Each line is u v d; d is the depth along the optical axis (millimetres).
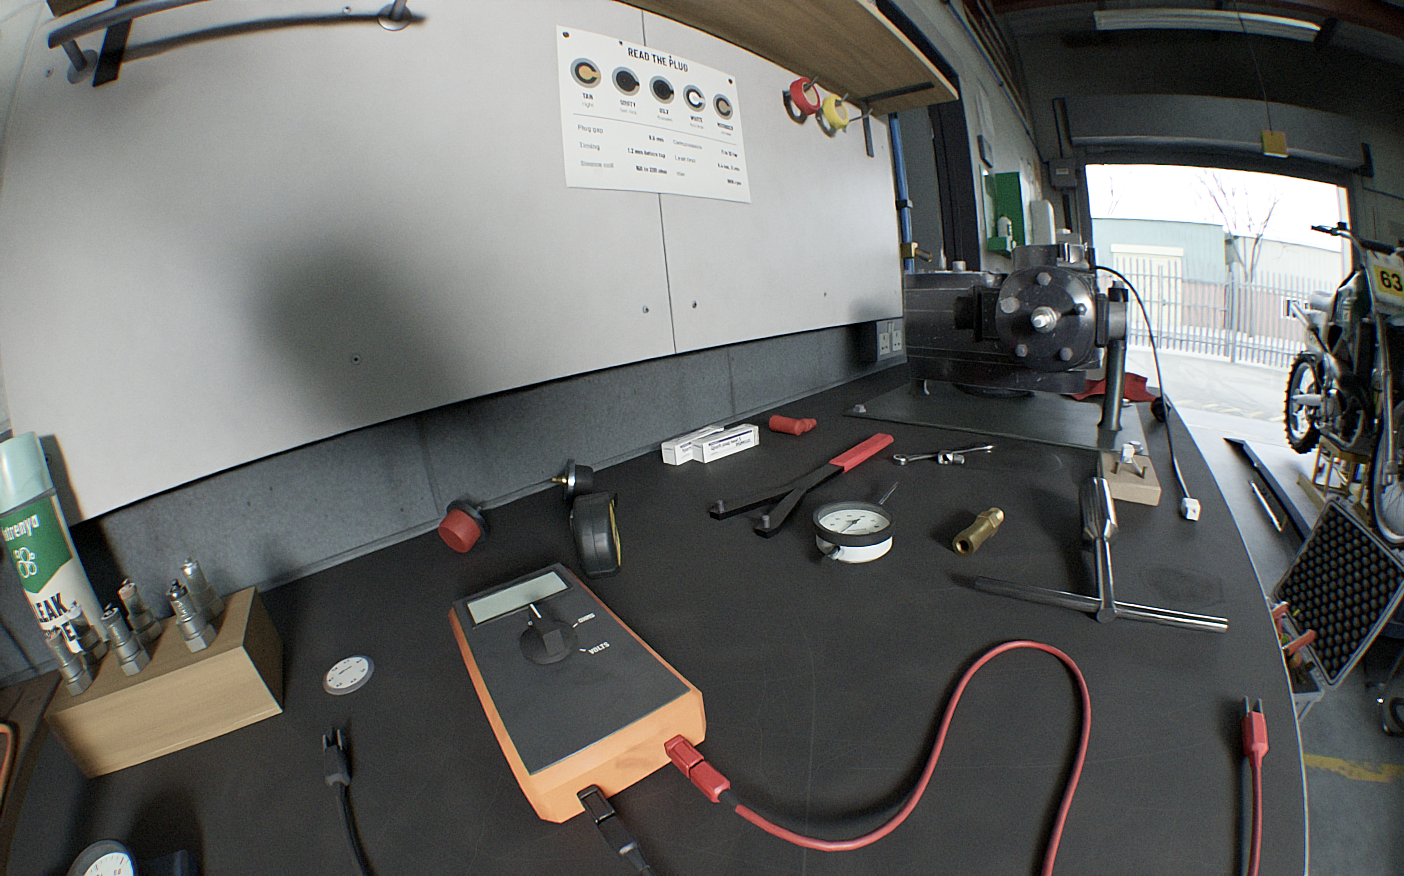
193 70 156
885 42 579
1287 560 998
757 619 264
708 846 131
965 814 123
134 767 91
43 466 109
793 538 353
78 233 121
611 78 449
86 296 141
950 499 379
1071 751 132
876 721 179
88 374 154
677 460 541
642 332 547
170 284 203
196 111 174
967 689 184
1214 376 4421
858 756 163
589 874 120
